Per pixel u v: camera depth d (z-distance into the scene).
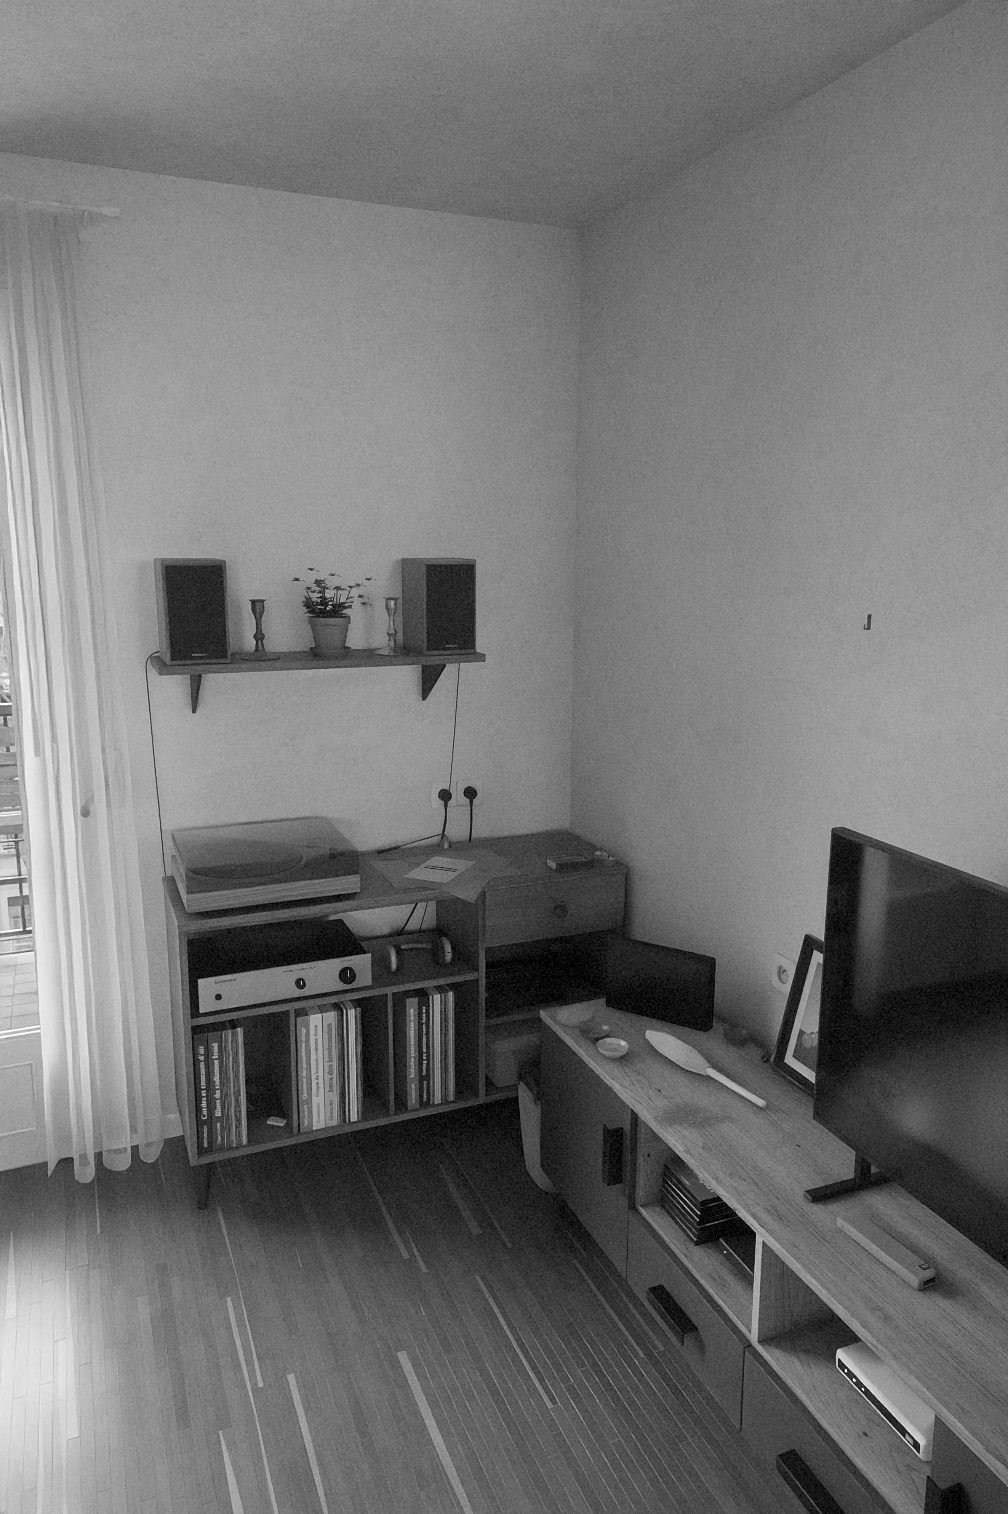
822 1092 1.951
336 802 3.033
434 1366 2.207
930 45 1.822
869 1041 1.823
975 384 1.776
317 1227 2.638
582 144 2.348
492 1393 2.140
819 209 2.093
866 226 1.980
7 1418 2.090
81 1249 2.564
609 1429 2.058
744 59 1.941
